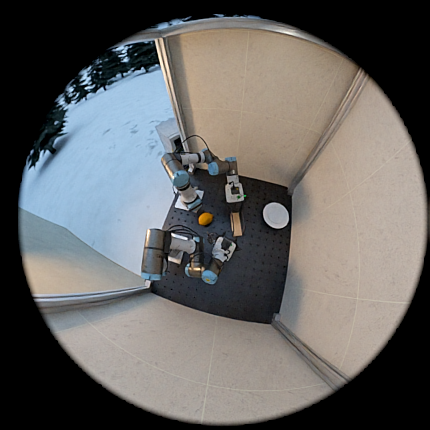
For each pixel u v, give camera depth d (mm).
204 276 462
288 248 784
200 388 143
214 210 885
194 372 191
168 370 173
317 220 541
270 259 761
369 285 193
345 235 340
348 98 249
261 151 730
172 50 256
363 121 235
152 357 198
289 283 653
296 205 820
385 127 154
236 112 531
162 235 407
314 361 211
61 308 151
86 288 499
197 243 548
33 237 457
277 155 720
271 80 341
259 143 679
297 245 692
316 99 342
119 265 1400
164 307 546
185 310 598
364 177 271
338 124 370
